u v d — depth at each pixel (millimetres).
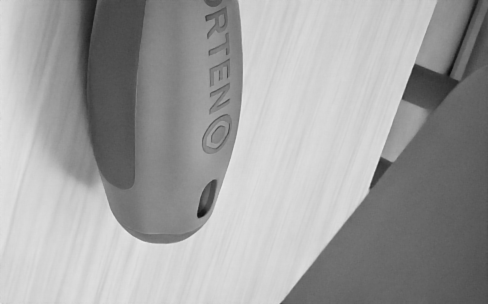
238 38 182
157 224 197
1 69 181
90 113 189
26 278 208
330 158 278
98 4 180
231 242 259
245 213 258
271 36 235
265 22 232
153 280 241
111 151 188
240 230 260
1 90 183
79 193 209
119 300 234
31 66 186
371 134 289
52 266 212
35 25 182
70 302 221
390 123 295
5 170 191
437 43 2040
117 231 223
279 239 276
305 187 274
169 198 192
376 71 277
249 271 271
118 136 184
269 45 236
